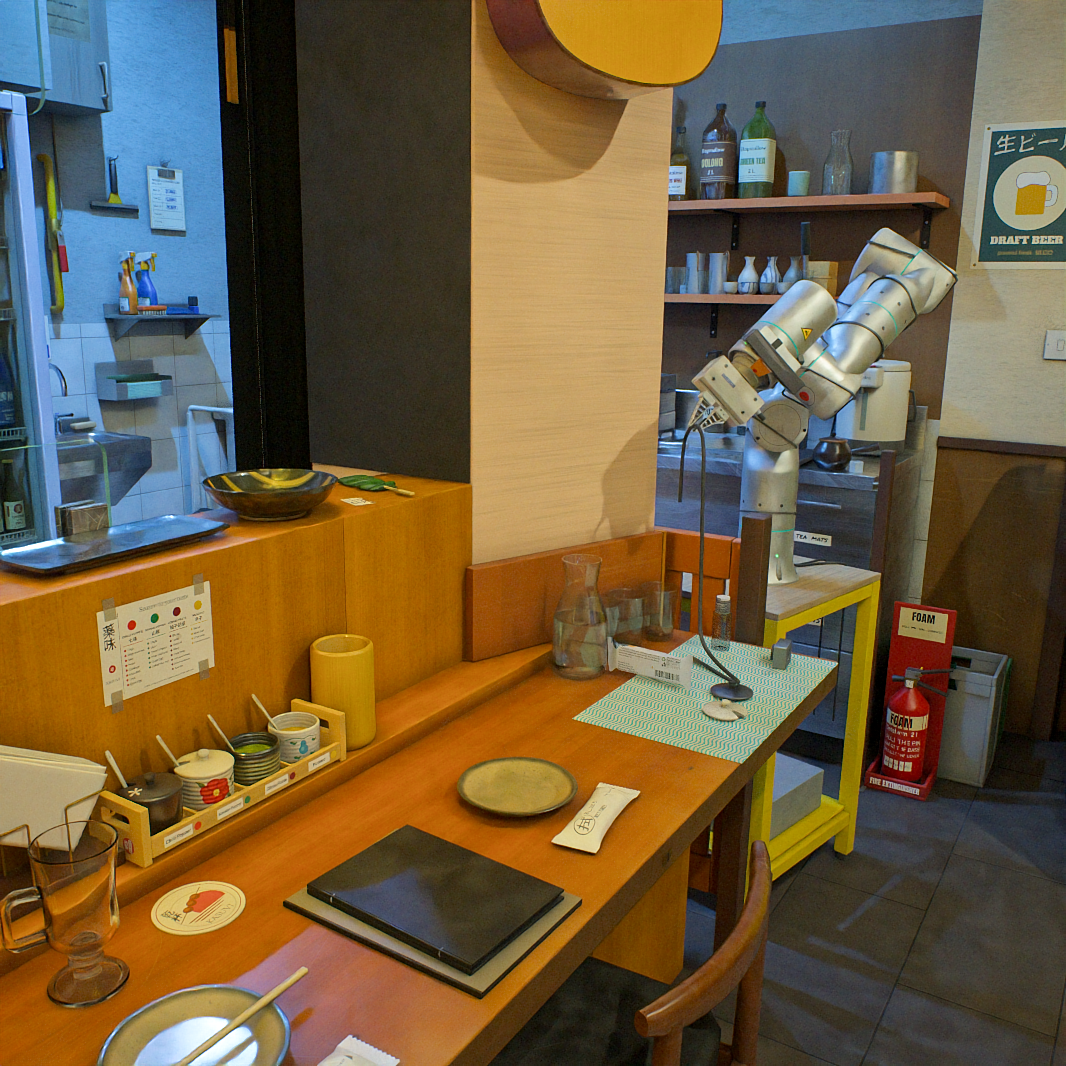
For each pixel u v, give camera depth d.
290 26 1.772
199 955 0.979
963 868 2.501
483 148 1.547
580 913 1.057
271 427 1.914
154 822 1.103
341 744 1.324
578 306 1.727
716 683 1.692
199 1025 0.872
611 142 1.703
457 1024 0.892
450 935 0.987
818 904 2.345
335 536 1.394
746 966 1.103
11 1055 0.845
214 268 4.050
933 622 2.880
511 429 1.686
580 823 1.201
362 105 1.627
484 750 1.433
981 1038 1.919
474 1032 0.883
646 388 1.867
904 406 3.095
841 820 2.462
